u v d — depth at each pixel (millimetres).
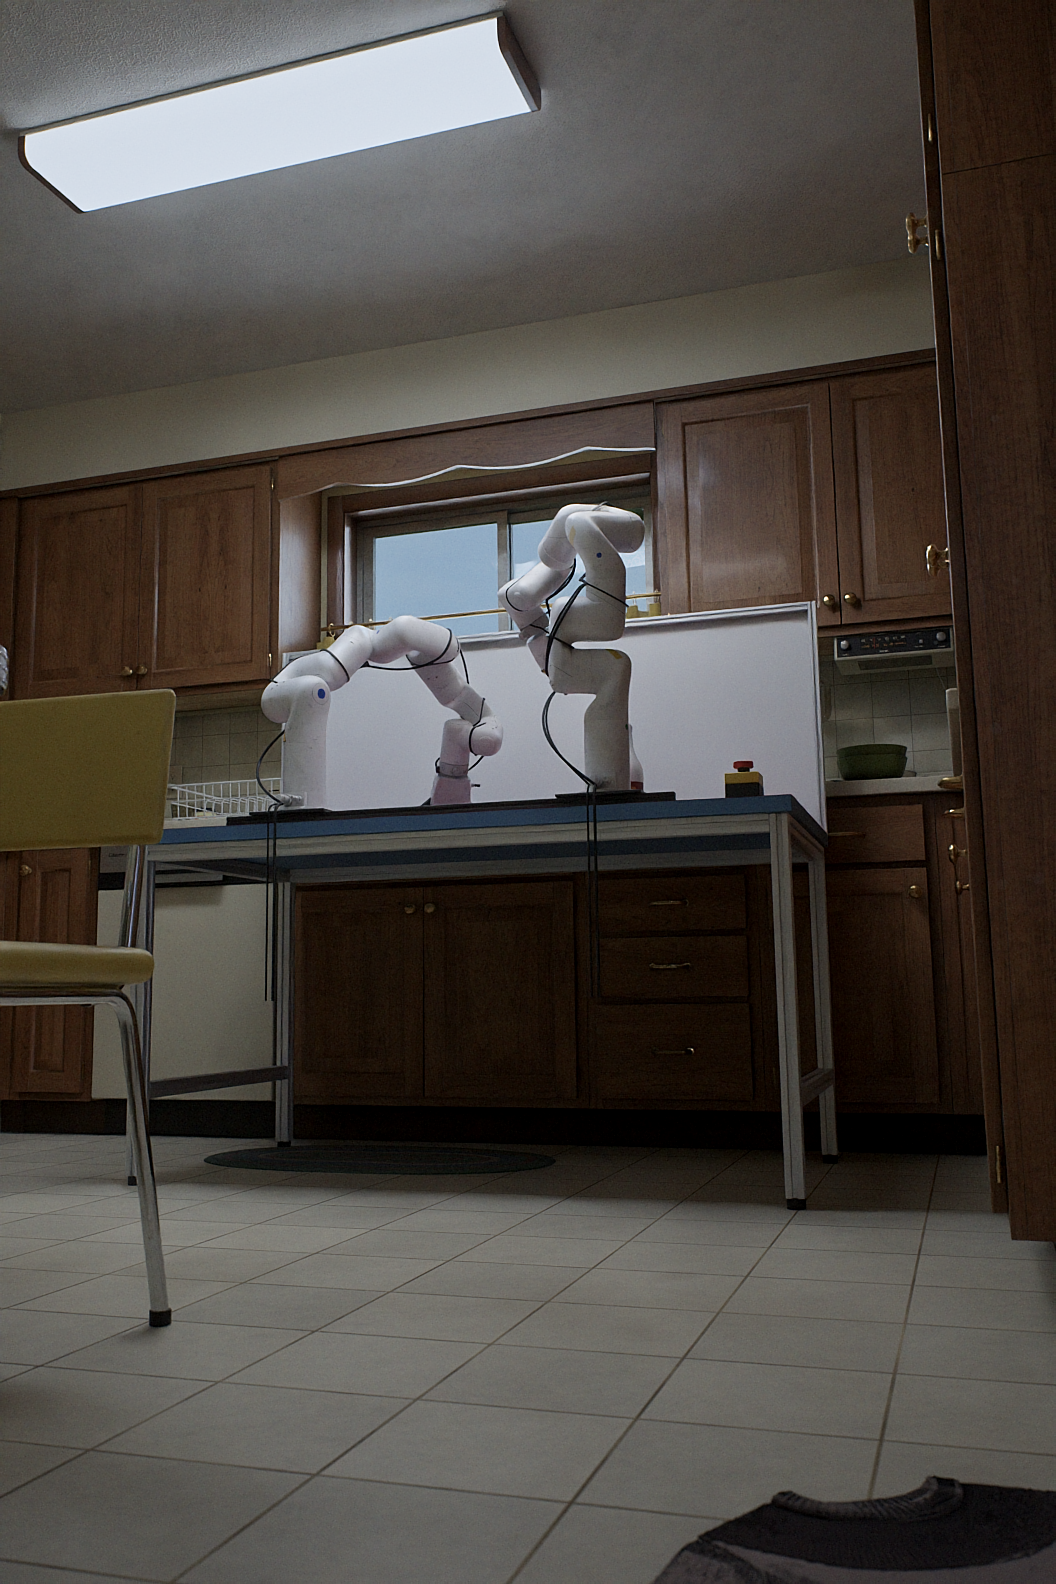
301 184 3500
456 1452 1233
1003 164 1852
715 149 3377
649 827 2742
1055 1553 982
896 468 3823
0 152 3351
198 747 4789
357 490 4737
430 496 4632
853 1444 1241
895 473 3822
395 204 3595
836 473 3874
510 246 3805
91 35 2947
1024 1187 1668
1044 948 1698
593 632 2843
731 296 4040
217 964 3964
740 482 3962
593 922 3635
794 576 3873
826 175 3491
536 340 4225
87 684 4593
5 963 1448
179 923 4024
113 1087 4017
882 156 3414
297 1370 1508
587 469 4459
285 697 3078
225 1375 1492
